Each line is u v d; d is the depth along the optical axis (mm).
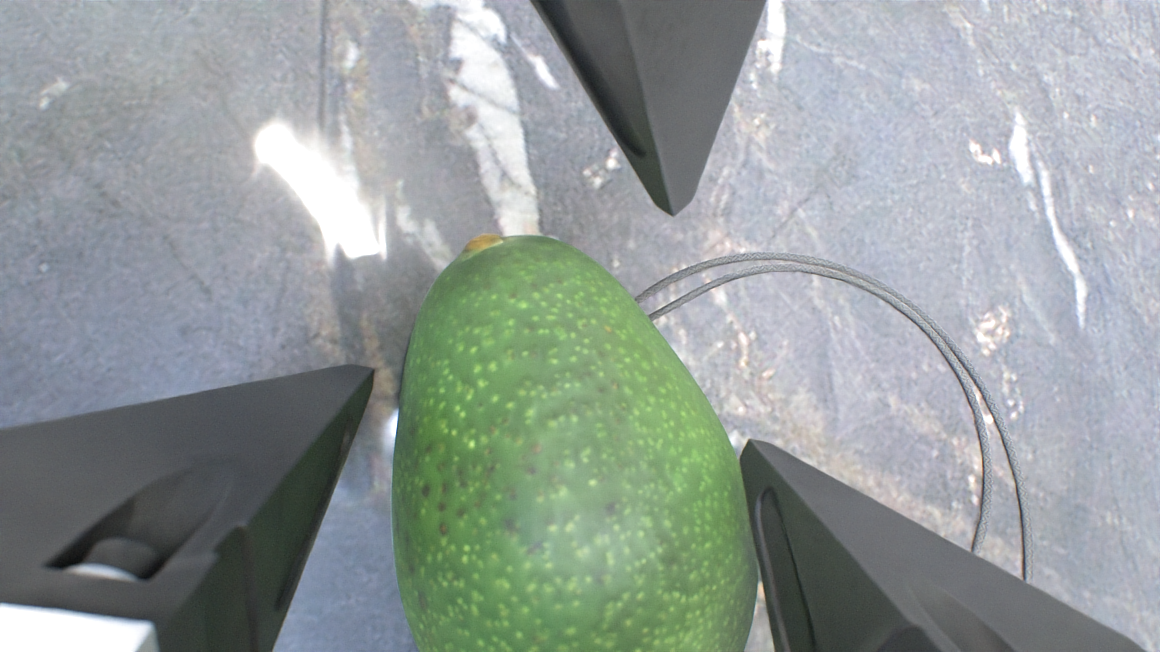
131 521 57
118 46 212
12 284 198
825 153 239
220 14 218
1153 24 266
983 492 227
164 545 58
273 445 73
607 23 65
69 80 209
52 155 205
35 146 204
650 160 86
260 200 211
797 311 228
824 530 86
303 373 96
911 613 69
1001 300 239
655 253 225
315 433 78
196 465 65
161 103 211
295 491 72
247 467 67
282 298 207
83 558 52
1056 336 240
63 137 206
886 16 251
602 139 229
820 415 224
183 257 205
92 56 211
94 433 66
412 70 223
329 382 95
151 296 202
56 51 209
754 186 233
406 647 196
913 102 247
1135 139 257
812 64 243
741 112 237
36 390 194
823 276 231
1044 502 229
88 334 198
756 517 107
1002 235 243
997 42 255
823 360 227
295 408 84
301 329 206
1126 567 230
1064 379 237
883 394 228
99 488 57
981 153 247
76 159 205
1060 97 255
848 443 223
